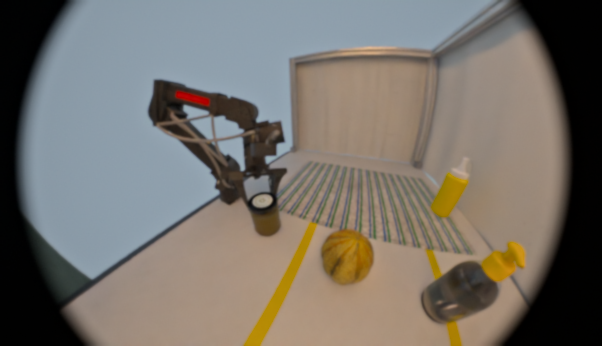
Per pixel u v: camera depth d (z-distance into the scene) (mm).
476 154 204
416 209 281
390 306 109
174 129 261
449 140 330
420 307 92
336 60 578
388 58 462
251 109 268
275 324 108
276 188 299
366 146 687
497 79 112
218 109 261
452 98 298
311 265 195
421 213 263
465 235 161
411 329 72
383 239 221
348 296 138
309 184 456
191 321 92
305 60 610
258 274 179
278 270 188
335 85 637
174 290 125
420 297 105
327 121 740
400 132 570
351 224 274
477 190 186
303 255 215
